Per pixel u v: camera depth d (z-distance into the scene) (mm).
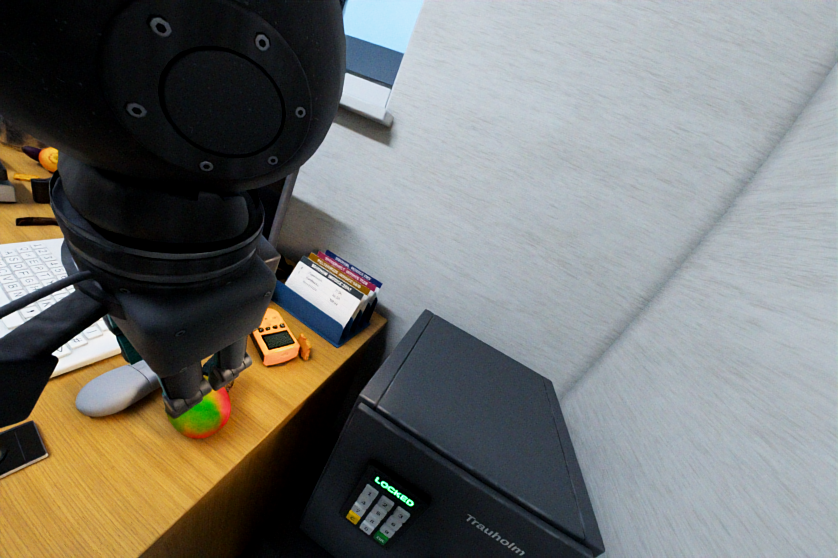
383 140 632
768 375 272
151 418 297
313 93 56
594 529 291
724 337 344
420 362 447
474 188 590
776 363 270
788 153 371
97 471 235
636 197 491
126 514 220
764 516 215
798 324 267
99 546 195
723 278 390
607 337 573
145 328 82
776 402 253
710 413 312
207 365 333
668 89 432
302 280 599
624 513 346
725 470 265
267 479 510
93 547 193
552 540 277
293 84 51
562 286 579
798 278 288
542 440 397
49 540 183
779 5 351
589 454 466
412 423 327
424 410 355
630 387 460
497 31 497
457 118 564
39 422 243
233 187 67
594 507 395
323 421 729
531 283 600
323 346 538
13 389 64
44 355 72
